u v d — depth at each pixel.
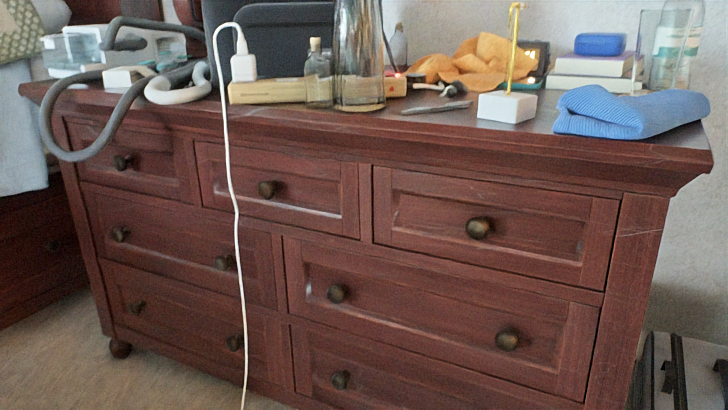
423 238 0.785
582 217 0.663
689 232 1.168
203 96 0.874
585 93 0.622
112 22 1.018
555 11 1.140
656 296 1.252
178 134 0.950
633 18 1.077
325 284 0.923
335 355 0.964
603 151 0.590
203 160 0.947
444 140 0.676
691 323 1.236
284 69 0.924
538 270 0.716
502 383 0.807
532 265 0.718
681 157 0.557
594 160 0.599
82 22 1.639
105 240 1.186
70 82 1.007
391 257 0.823
